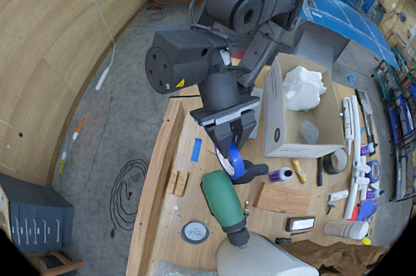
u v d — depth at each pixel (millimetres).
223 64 229
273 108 500
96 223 954
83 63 1598
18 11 494
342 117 579
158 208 418
